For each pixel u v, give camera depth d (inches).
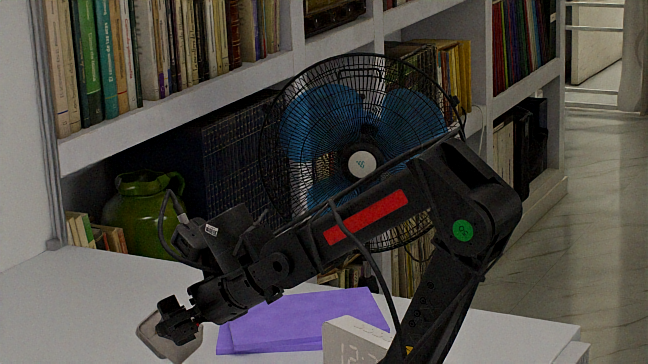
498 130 184.34
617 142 241.57
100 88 101.81
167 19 108.92
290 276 57.57
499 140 184.54
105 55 101.50
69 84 98.15
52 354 74.27
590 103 264.69
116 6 102.22
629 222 198.34
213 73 115.91
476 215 50.88
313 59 130.74
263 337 73.42
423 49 157.40
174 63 110.36
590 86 285.86
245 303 60.12
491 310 168.02
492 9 176.50
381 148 105.95
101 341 75.73
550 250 188.24
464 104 171.25
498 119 186.88
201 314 65.32
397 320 52.98
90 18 99.61
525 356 71.11
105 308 80.60
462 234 51.46
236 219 59.37
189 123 116.83
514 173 192.22
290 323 75.17
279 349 73.10
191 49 112.59
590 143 241.76
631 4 251.63
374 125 105.41
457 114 107.12
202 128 114.97
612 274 178.10
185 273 85.84
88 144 99.40
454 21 175.31
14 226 88.27
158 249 112.82
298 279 57.37
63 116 97.61
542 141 198.82
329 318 75.61
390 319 76.90
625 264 181.49
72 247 91.84
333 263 57.79
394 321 52.99
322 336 69.48
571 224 198.70
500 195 52.41
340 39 135.65
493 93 180.70
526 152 193.81
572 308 167.40
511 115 188.75
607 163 228.87
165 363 72.40
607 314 165.01
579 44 284.65
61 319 79.21
